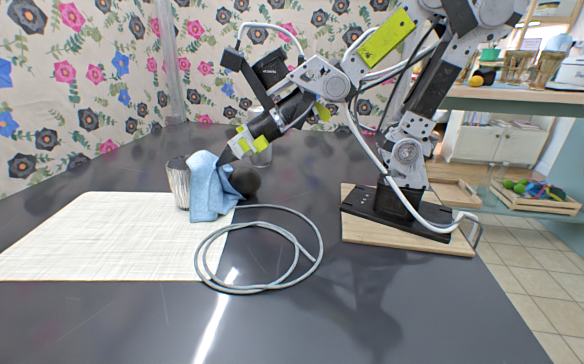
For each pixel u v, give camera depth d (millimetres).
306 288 390
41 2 617
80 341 310
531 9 2446
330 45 1004
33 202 569
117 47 842
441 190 1745
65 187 631
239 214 555
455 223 507
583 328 1145
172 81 1119
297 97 482
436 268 436
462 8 375
